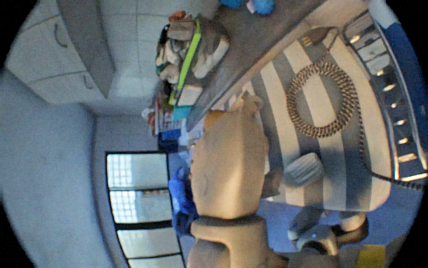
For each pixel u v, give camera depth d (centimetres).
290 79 23.9
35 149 29.1
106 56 53.4
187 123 102.8
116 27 40.6
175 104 79.2
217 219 6.6
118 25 40.0
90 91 52.8
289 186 20.0
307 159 17.3
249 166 7.1
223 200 6.8
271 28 20.5
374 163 7.9
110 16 32.0
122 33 46.5
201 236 5.9
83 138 105.6
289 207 94.1
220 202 6.9
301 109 22.2
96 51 39.9
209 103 57.8
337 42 11.2
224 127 8.9
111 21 35.3
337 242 14.2
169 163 176.0
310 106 20.1
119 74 80.9
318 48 15.4
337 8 8.2
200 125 98.1
